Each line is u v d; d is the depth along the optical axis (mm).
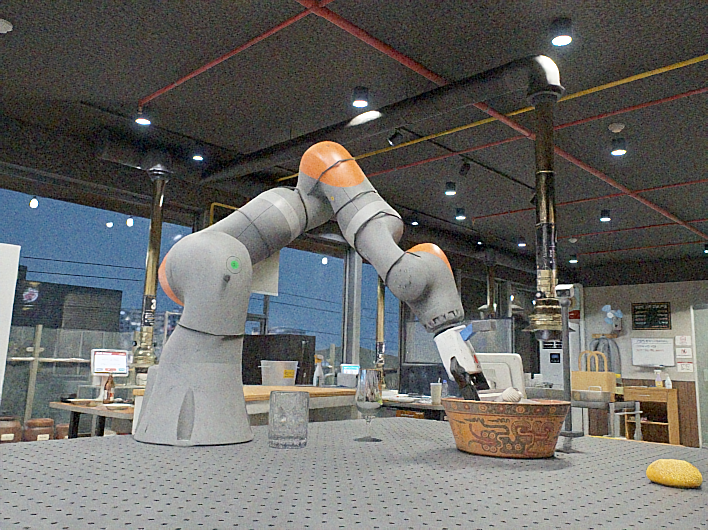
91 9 3181
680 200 6267
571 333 9964
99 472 897
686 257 9235
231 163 4943
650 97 3974
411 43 3396
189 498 743
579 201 6109
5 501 707
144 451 1110
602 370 9807
